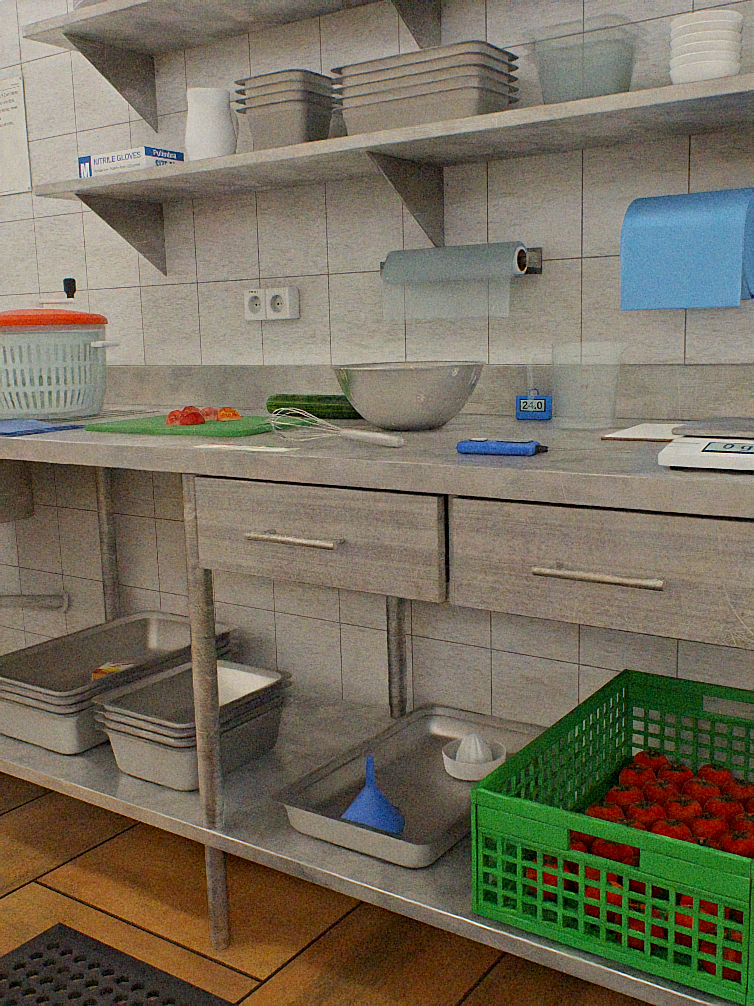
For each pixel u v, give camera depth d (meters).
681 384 1.845
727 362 1.811
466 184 2.045
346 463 1.445
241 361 2.453
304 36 2.209
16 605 2.881
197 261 2.484
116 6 2.098
